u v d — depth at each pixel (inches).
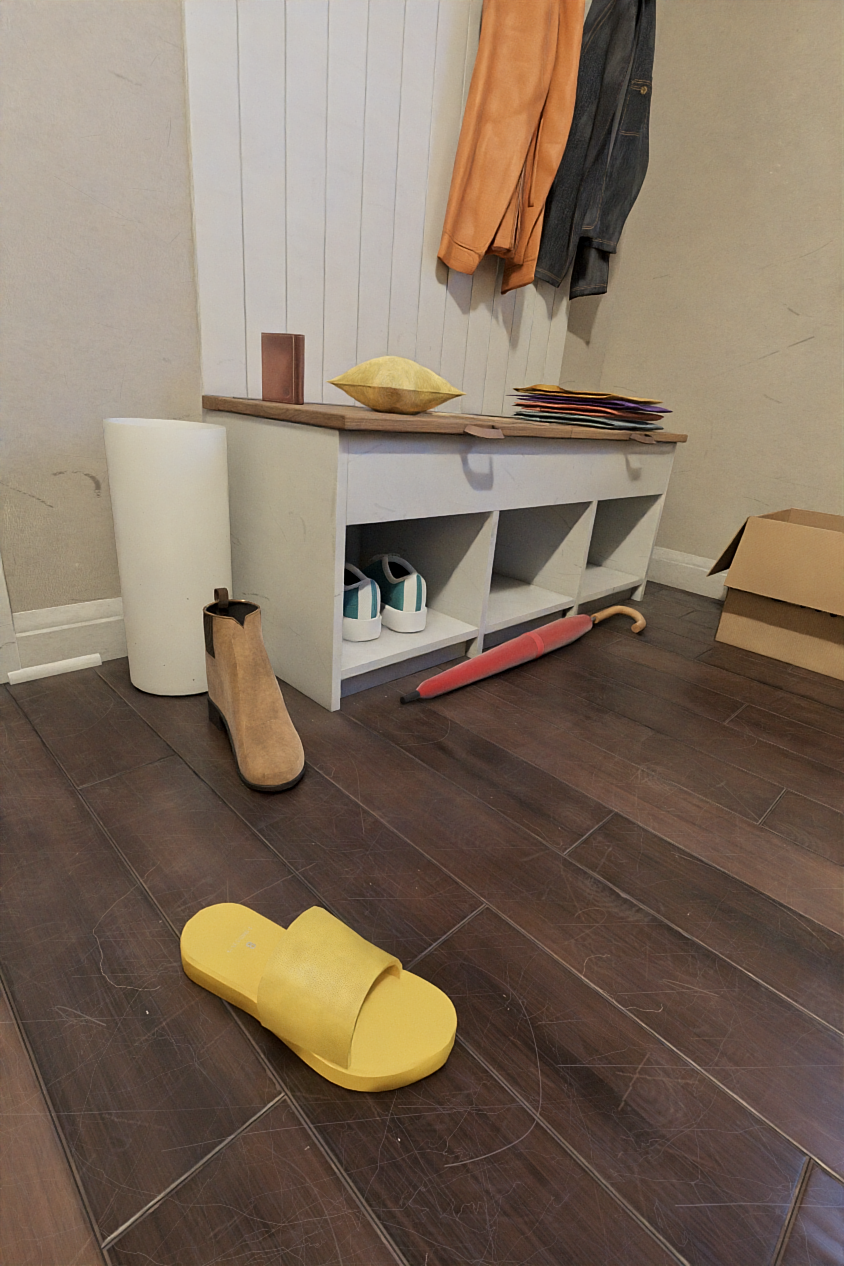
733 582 53.22
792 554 50.56
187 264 38.68
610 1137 17.10
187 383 40.96
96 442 38.16
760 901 26.15
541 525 57.80
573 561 56.13
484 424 38.81
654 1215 15.51
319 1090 17.59
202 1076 17.67
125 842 26.18
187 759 32.25
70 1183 15.10
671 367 70.00
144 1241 14.21
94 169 33.84
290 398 39.57
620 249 70.77
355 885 25.02
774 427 63.90
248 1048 18.53
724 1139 17.30
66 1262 13.76
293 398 39.45
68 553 39.01
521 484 45.05
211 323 40.44
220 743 33.94
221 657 32.69
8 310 33.10
